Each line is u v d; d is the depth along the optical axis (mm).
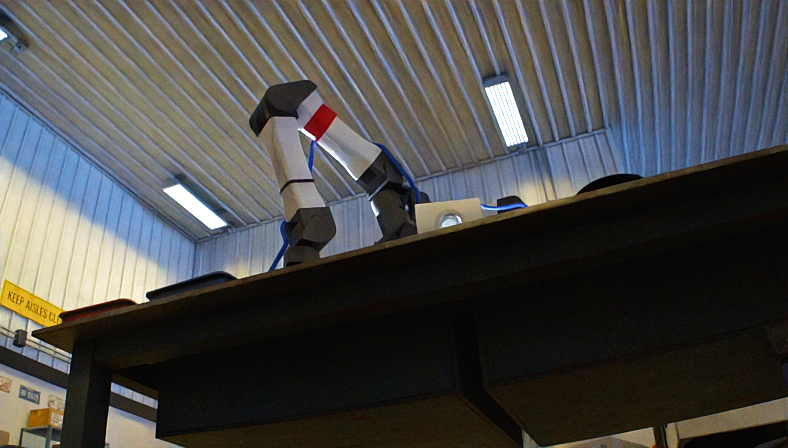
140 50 6508
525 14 6476
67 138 7634
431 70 7114
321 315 992
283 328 1029
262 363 1130
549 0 6313
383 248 924
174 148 8057
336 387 1055
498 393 990
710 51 6974
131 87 6980
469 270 930
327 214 1116
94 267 7769
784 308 836
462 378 1005
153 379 1291
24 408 6207
